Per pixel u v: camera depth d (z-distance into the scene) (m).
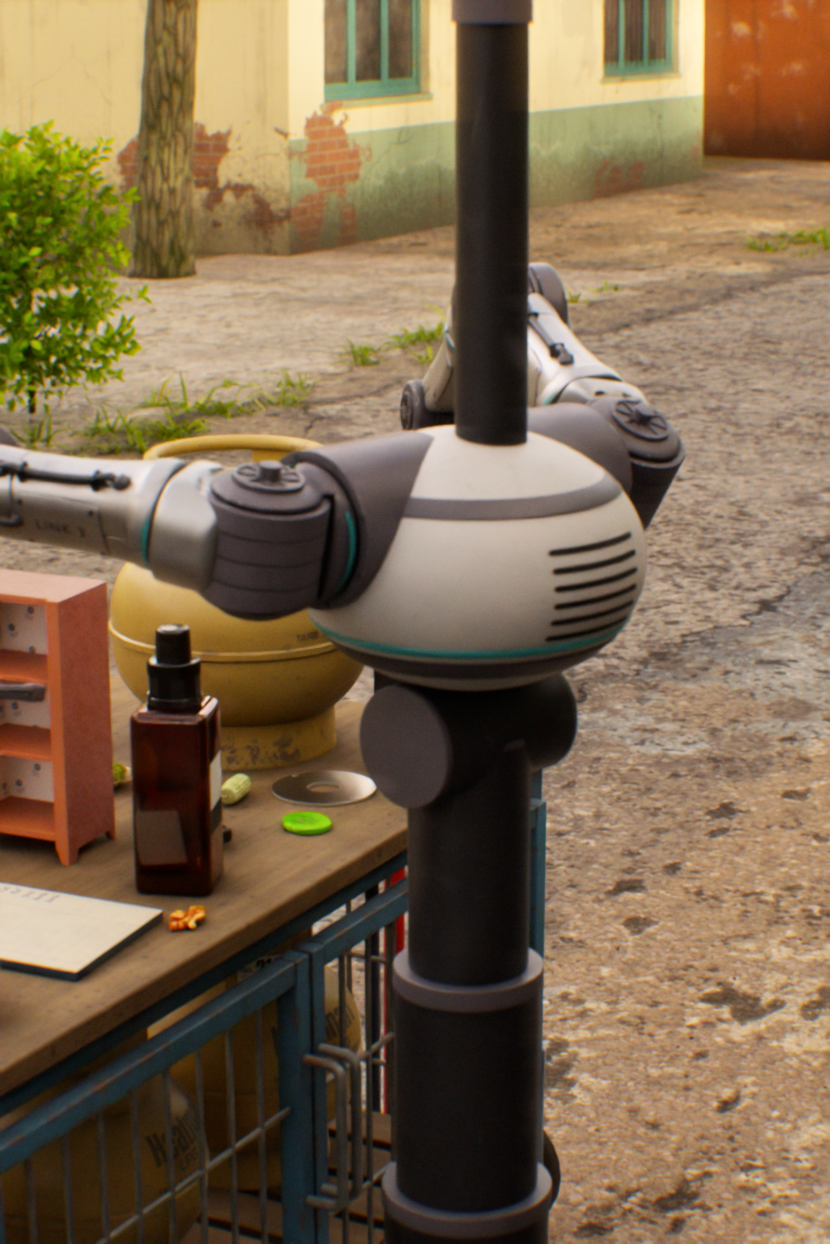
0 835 2.312
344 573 1.735
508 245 1.755
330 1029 2.576
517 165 1.745
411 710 1.818
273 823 2.349
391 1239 1.956
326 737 2.555
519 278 1.766
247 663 2.441
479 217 1.750
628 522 1.798
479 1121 1.900
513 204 1.750
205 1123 2.541
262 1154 2.172
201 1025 2.043
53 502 1.740
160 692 2.133
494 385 1.777
